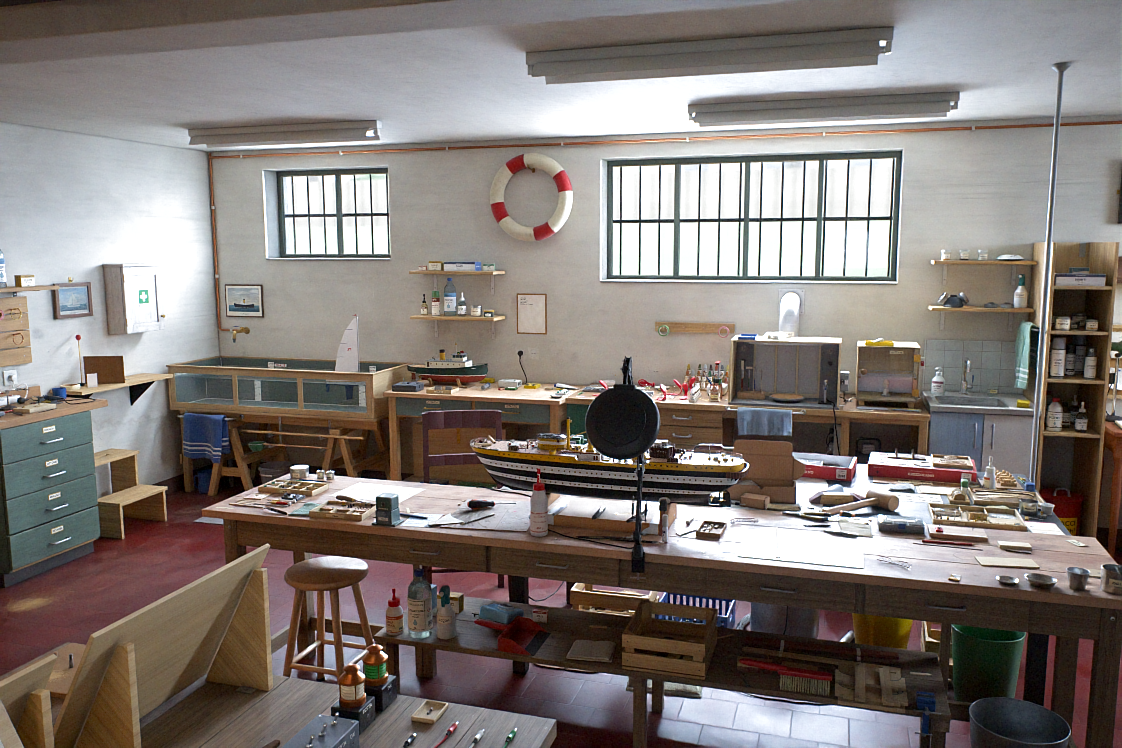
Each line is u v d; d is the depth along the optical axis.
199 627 1.785
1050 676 3.637
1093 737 2.529
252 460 6.319
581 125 5.256
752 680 2.896
